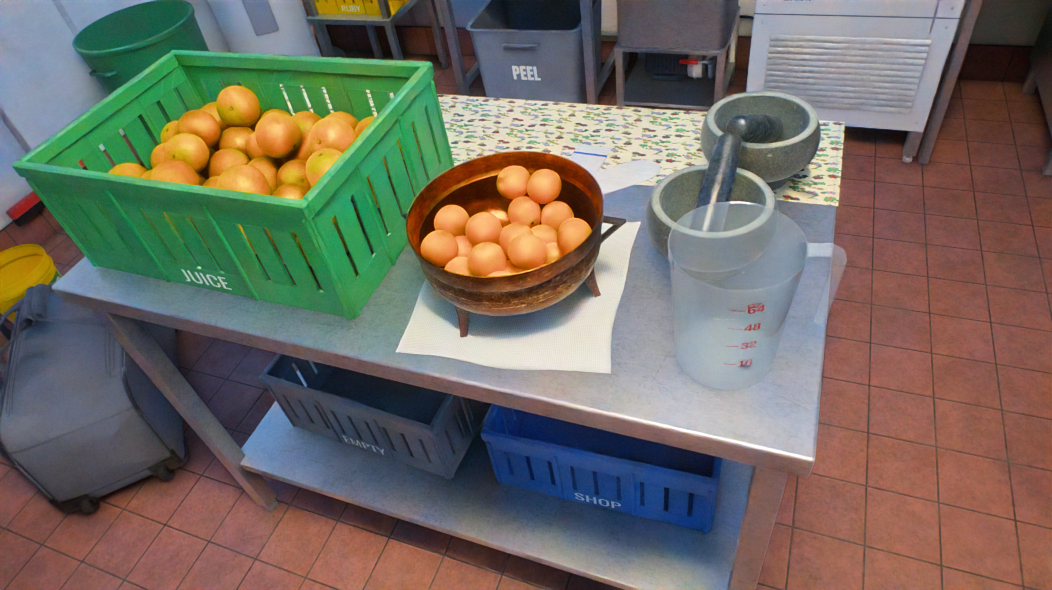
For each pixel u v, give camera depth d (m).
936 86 2.185
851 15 2.125
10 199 2.653
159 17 2.925
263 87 1.252
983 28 2.575
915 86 2.205
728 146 0.928
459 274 0.827
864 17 2.117
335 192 0.912
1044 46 2.412
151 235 1.044
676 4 2.425
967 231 2.127
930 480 1.579
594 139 1.256
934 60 2.132
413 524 1.681
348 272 0.970
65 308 1.877
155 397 1.812
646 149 1.210
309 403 1.520
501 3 3.042
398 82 1.131
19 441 1.638
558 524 1.390
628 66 3.173
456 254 0.937
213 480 1.854
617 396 0.845
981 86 2.673
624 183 1.145
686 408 0.819
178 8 2.878
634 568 1.306
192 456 1.921
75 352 1.749
